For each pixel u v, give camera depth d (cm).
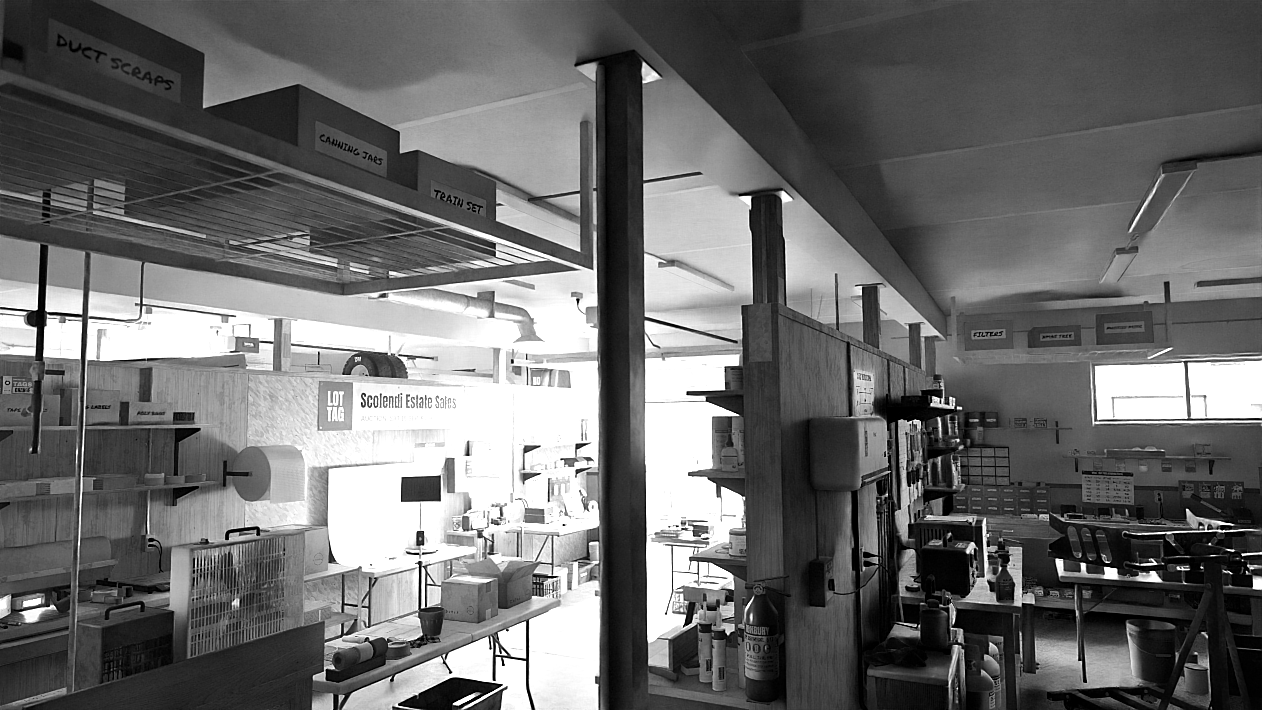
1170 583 522.9
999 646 495.1
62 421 443.0
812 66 236.6
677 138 223.2
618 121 173.7
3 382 413.7
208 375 542.0
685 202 383.7
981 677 416.1
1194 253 514.8
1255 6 204.1
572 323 857.7
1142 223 414.4
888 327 848.3
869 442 306.9
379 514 670.2
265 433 580.9
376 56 227.8
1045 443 775.2
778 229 277.4
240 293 561.2
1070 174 344.4
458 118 274.9
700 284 590.0
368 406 673.0
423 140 296.1
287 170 164.0
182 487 512.8
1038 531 722.1
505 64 233.6
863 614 381.5
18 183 190.3
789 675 262.2
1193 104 268.0
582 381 1013.8
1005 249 497.5
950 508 810.0
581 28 160.1
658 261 526.0
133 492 493.4
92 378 474.3
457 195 265.3
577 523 840.3
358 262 287.6
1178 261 541.0
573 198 375.1
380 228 255.7
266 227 235.1
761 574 262.8
